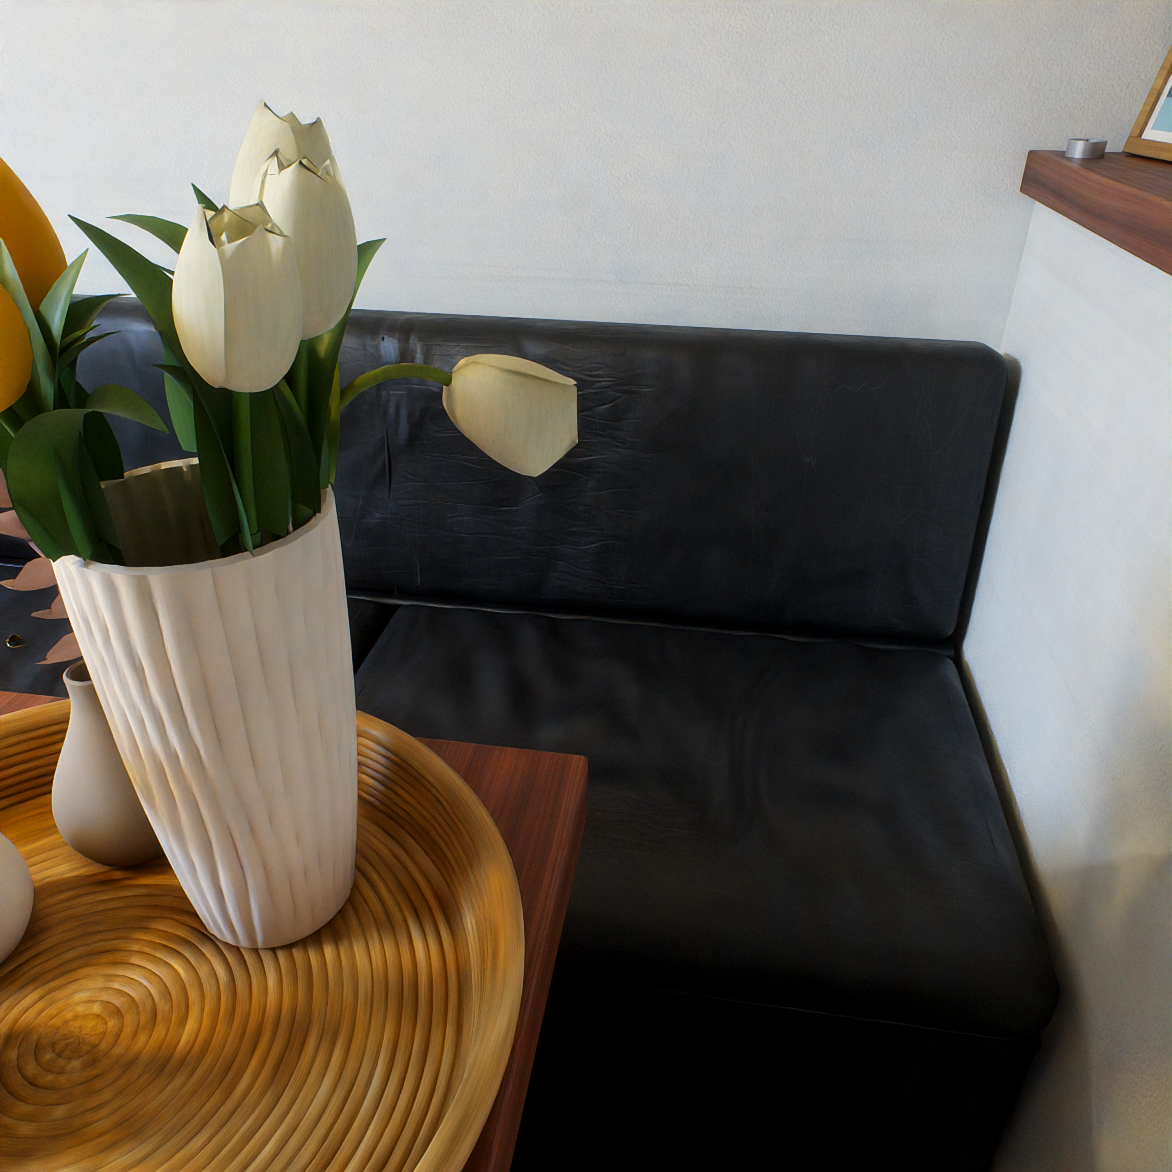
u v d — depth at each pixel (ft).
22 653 3.781
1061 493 3.032
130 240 4.207
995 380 3.487
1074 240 3.118
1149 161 3.177
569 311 4.064
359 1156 1.168
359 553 4.135
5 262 0.962
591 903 2.698
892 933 2.613
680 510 3.852
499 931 1.278
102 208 4.153
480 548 4.032
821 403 3.592
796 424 3.634
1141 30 3.268
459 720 3.398
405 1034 1.312
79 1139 1.182
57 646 1.384
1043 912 2.872
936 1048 2.743
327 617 1.215
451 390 1.249
